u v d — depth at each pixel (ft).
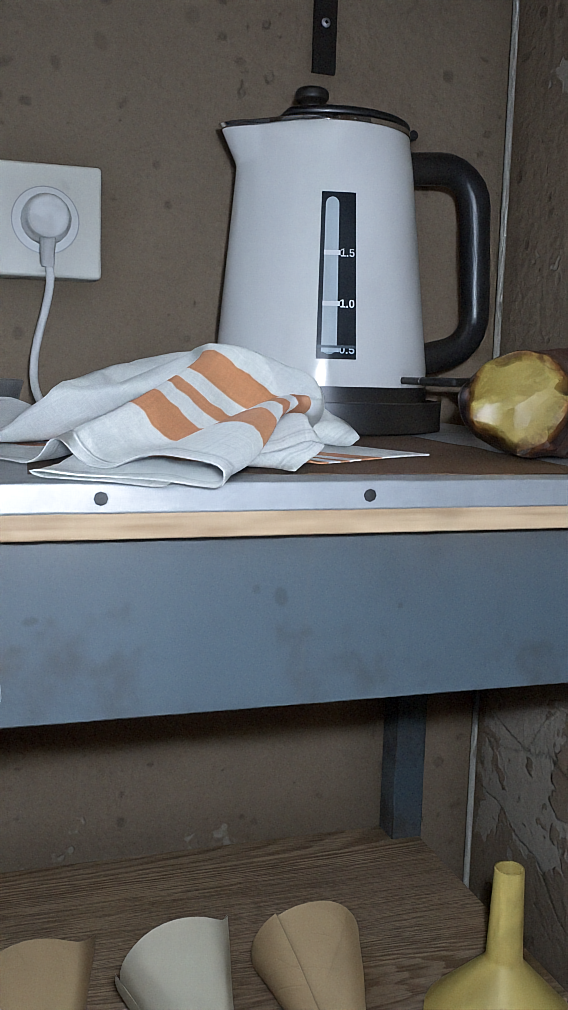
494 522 1.382
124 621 1.299
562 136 2.641
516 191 2.864
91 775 2.784
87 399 1.567
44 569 1.258
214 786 2.904
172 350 2.689
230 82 2.638
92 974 2.252
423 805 3.133
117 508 1.213
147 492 1.222
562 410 1.614
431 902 2.600
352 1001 1.991
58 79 2.506
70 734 2.750
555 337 2.685
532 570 1.480
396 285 2.199
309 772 2.993
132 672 1.312
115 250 2.607
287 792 2.980
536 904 2.814
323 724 2.985
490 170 2.904
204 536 1.256
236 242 2.253
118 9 2.527
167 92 2.592
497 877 2.056
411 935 2.445
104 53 2.531
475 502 1.364
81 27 2.506
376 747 3.052
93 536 1.212
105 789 2.803
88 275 2.484
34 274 2.445
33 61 2.482
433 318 2.913
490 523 1.380
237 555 1.334
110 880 2.663
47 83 2.499
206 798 2.901
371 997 2.199
